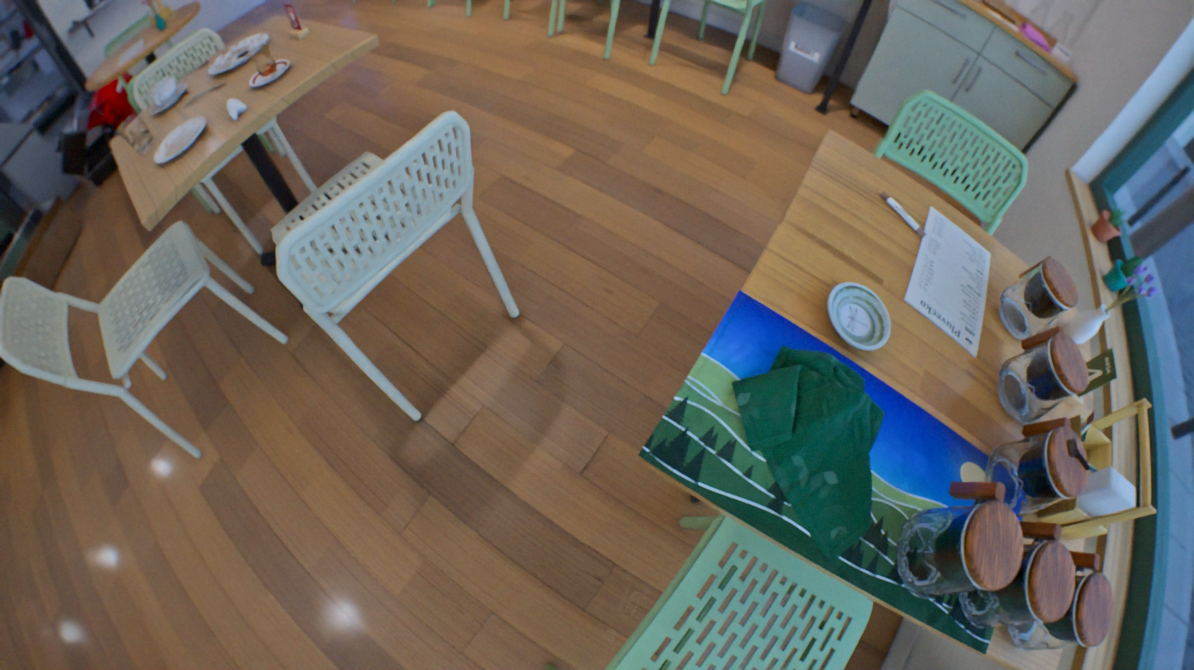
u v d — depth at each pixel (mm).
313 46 833
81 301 737
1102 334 700
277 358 1235
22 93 1828
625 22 2330
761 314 518
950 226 626
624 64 2066
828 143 695
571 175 1643
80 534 820
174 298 818
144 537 889
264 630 850
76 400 1049
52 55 1188
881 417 455
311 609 906
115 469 967
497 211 1544
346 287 725
